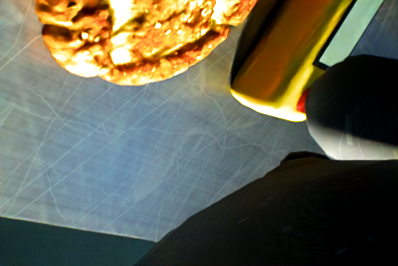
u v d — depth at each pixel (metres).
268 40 0.275
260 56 0.276
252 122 0.319
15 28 0.187
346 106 0.107
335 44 0.278
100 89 0.227
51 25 0.191
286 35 0.272
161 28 0.212
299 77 0.274
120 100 0.238
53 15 0.184
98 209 0.265
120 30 0.204
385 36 0.380
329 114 0.109
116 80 0.217
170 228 0.317
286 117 0.290
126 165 0.262
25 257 1.205
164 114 0.263
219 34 0.242
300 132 0.366
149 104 0.252
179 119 0.272
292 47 0.271
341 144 0.109
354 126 0.107
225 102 0.291
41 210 0.239
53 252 1.188
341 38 0.280
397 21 0.382
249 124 0.318
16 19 0.185
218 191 0.332
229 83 0.285
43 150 0.223
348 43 0.287
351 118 0.107
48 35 0.192
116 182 0.264
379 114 0.105
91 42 0.196
